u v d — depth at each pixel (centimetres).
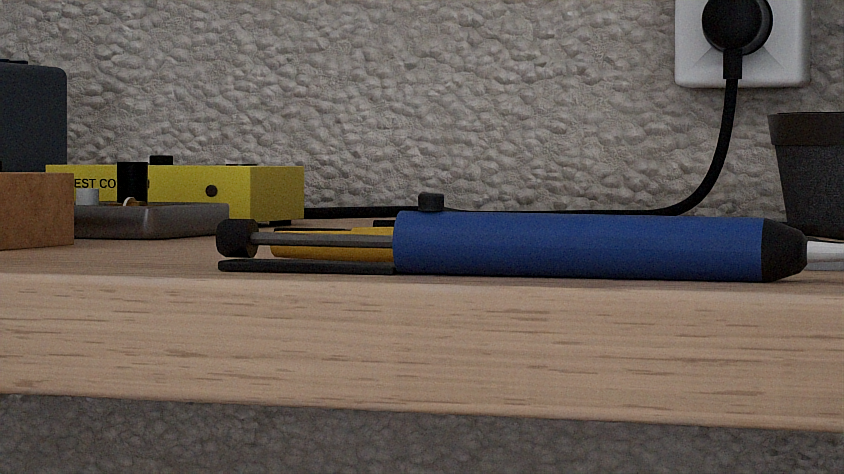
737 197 117.2
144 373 59.6
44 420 131.7
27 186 76.7
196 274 60.6
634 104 118.9
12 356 60.9
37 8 130.9
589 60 119.6
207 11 127.2
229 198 99.4
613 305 55.1
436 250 60.2
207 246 79.5
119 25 129.1
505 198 121.5
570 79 120.0
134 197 90.7
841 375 53.3
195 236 89.1
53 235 78.7
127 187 90.7
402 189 123.5
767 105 116.4
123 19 129.0
